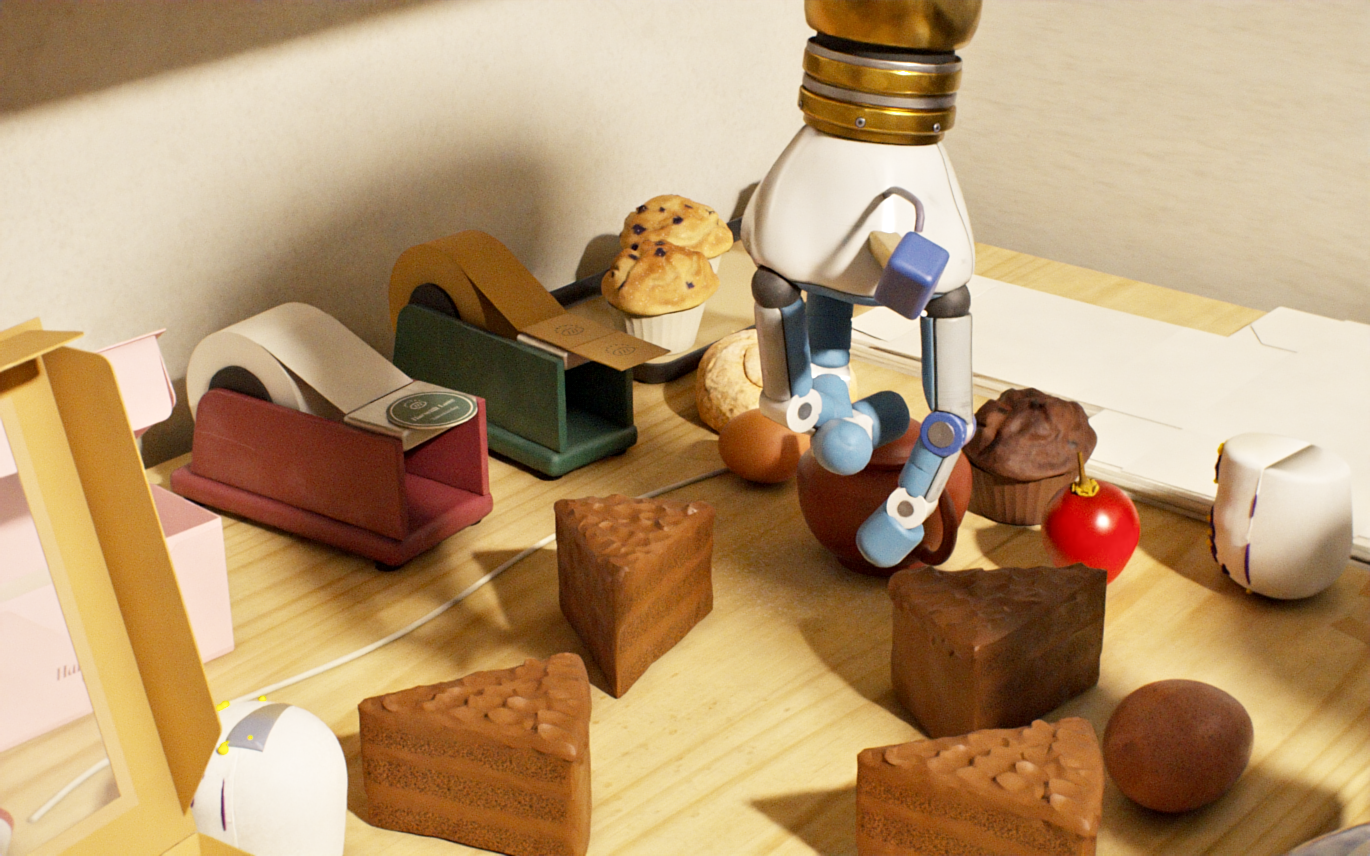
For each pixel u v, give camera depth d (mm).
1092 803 977
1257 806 1089
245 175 1479
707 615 1265
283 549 1344
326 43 1504
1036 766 997
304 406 1336
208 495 1380
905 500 922
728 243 1671
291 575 1315
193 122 1438
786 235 879
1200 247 1738
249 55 1458
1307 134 1654
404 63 1560
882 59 865
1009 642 1116
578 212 1731
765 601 1279
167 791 889
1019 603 1129
